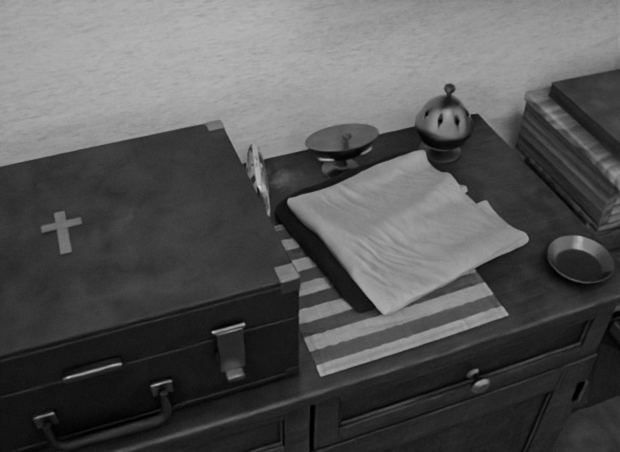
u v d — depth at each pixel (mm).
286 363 825
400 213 1015
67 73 953
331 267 957
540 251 1008
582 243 1006
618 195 1081
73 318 692
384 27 1086
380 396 930
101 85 983
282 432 892
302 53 1065
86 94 983
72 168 864
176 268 743
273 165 1147
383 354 874
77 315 695
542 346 1002
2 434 732
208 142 903
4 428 727
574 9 1194
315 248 981
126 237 776
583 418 1534
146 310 701
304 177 1125
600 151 1082
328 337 893
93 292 717
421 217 1021
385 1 1057
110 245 767
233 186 840
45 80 948
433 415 999
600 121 1096
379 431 973
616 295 948
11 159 1005
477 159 1163
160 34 965
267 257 756
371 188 1075
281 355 812
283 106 1115
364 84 1143
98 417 769
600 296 946
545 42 1220
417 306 931
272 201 1083
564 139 1147
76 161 874
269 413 825
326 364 863
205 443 858
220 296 716
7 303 705
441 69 1178
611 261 973
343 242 960
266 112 1111
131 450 779
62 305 704
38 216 800
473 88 1230
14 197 824
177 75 1015
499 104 1277
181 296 715
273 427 888
